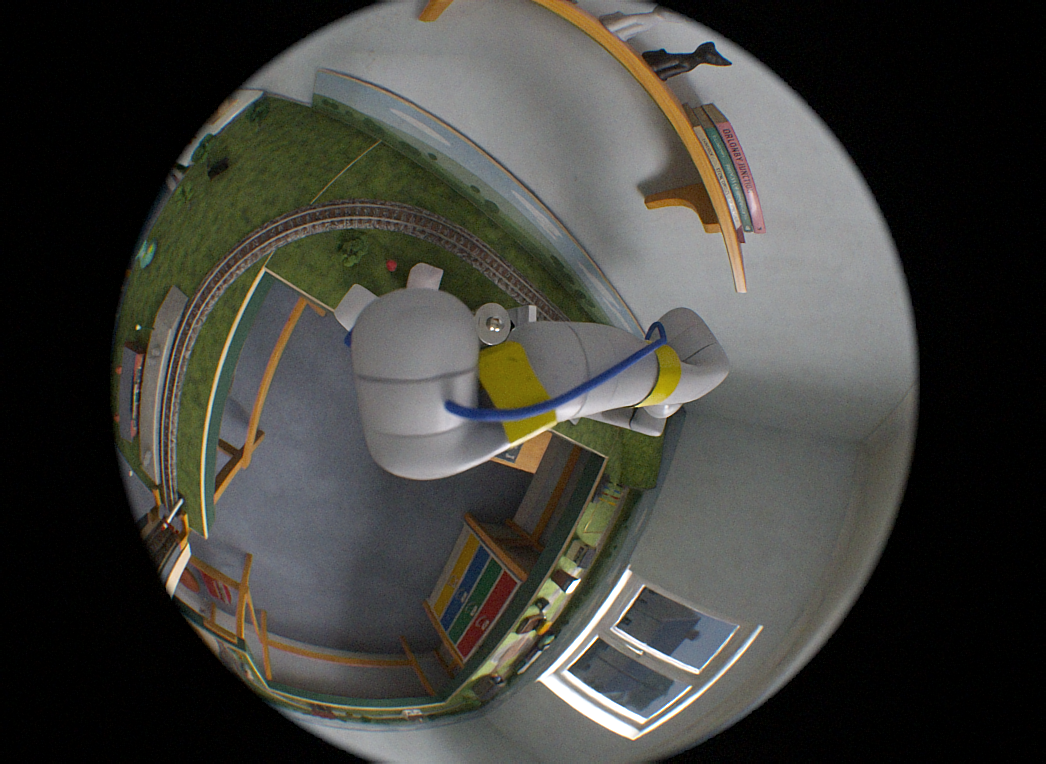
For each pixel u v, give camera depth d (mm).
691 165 252
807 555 372
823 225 121
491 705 850
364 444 1225
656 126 216
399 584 1369
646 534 1178
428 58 154
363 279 456
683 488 1155
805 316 322
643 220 440
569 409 152
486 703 884
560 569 1023
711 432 1166
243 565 622
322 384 1062
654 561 1052
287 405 947
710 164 139
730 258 235
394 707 464
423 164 460
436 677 1179
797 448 699
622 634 991
